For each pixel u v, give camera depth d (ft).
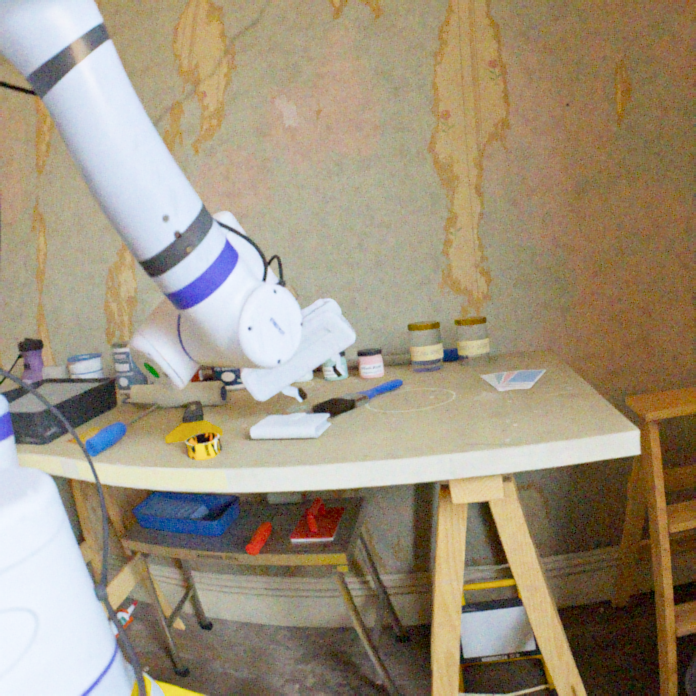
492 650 3.700
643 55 4.754
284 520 3.813
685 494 5.076
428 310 4.581
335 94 4.340
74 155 1.253
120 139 1.326
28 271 3.817
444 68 4.478
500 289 4.670
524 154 4.635
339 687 3.604
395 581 4.625
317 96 4.315
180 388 2.045
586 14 4.646
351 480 2.199
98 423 2.657
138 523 3.323
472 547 4.763
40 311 3.879
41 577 0.807
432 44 4.447
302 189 4.346
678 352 4.969
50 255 3.884
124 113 1.323
